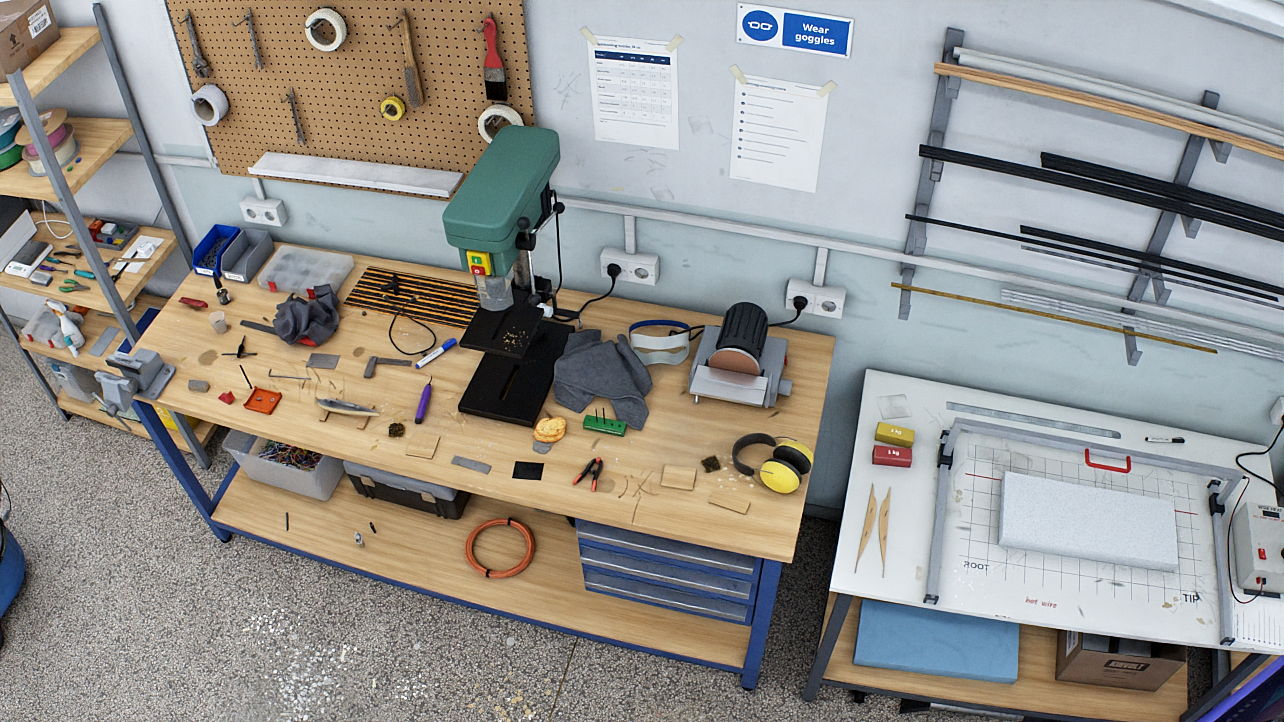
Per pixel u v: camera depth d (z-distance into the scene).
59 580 2.935
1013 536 2.097
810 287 2.367
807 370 2.396
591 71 2.090
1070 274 2.119
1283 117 1.611
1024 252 2.117
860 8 1.792
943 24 1.761
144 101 2.524
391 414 2.322
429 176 2.394
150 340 2.527
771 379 2.213
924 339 2.418
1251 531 1.985
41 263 2.843
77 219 2.385
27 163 2.450
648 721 2.653
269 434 2.287
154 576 2.973
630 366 2.401
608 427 2.256
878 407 2.435
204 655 2.770
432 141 2.344
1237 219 1.732
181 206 2.850
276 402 2.344
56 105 2.638
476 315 2.244
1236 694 1.658
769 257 2.364
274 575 2.996
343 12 2.099
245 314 2.588
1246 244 1.875
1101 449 2.105
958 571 2.086
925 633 2.554
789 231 2.277
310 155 2.492
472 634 2.860
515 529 2.924
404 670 2.768
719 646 2.633
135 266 2.797
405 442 2.261
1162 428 2.347
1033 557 2.098
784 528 2.075
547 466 2.207
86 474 3.279
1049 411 2.405
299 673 2.746
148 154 2.649
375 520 2.947
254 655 2.782
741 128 2.100
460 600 2.774
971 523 2.175
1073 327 2.235
